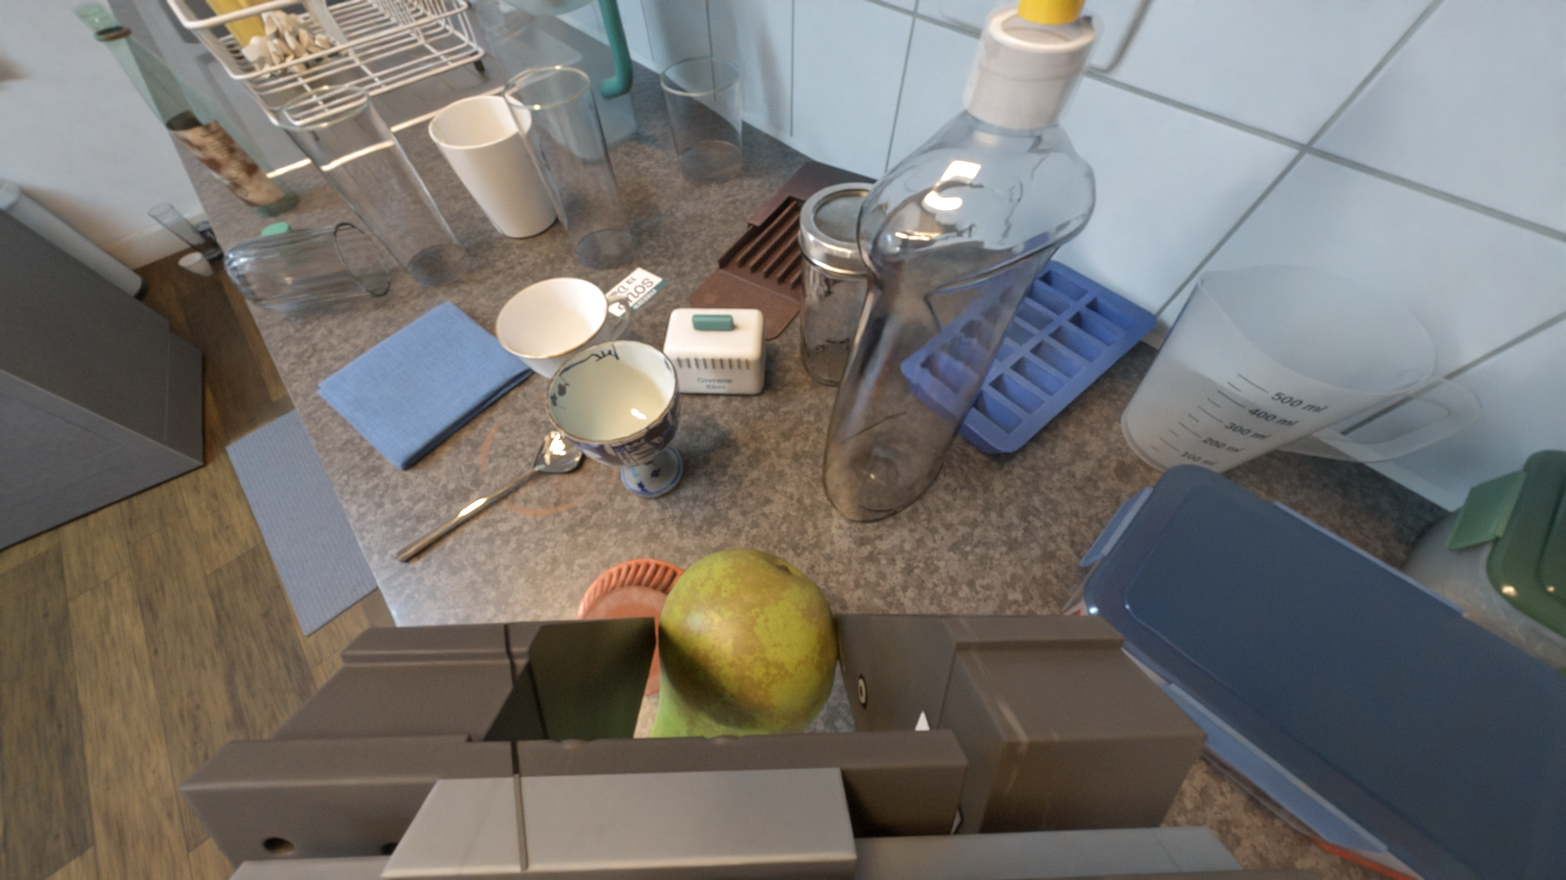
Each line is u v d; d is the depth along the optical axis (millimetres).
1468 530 258
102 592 1275
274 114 617
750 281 457
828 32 464
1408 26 234
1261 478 341
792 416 382
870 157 512
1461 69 230
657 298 456
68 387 1197
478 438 382
